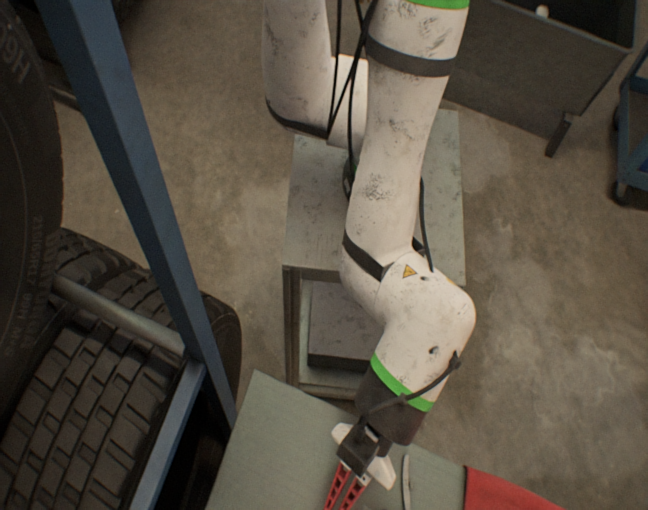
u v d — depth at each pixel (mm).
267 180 2198
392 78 659
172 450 906
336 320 1718
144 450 932
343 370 1763
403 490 903
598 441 1863
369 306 783
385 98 677
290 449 927
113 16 419
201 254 2061
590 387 1935
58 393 936
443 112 1241
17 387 967
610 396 1926
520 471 1814
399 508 899
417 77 651
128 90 470
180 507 1451
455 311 704
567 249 2144
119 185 553
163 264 672
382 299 755
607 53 1862
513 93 2433
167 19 2503
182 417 919
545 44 1938
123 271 1260
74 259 1161
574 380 1943
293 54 830
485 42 2039
